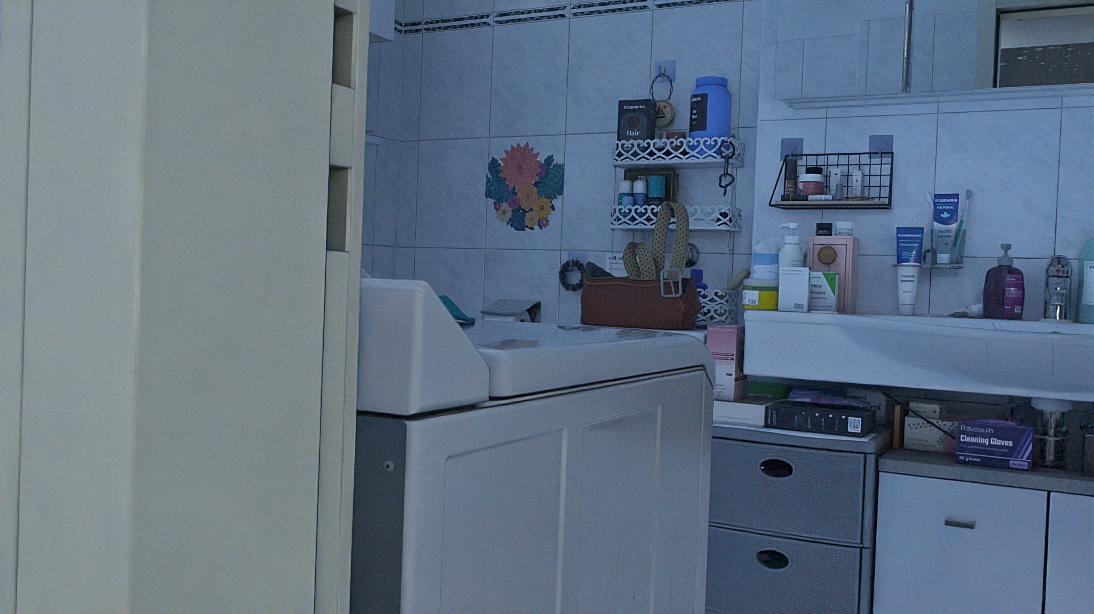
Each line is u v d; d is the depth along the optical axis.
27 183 0.364
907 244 2.248
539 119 2.869
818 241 2.251
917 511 1.971
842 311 2.229
